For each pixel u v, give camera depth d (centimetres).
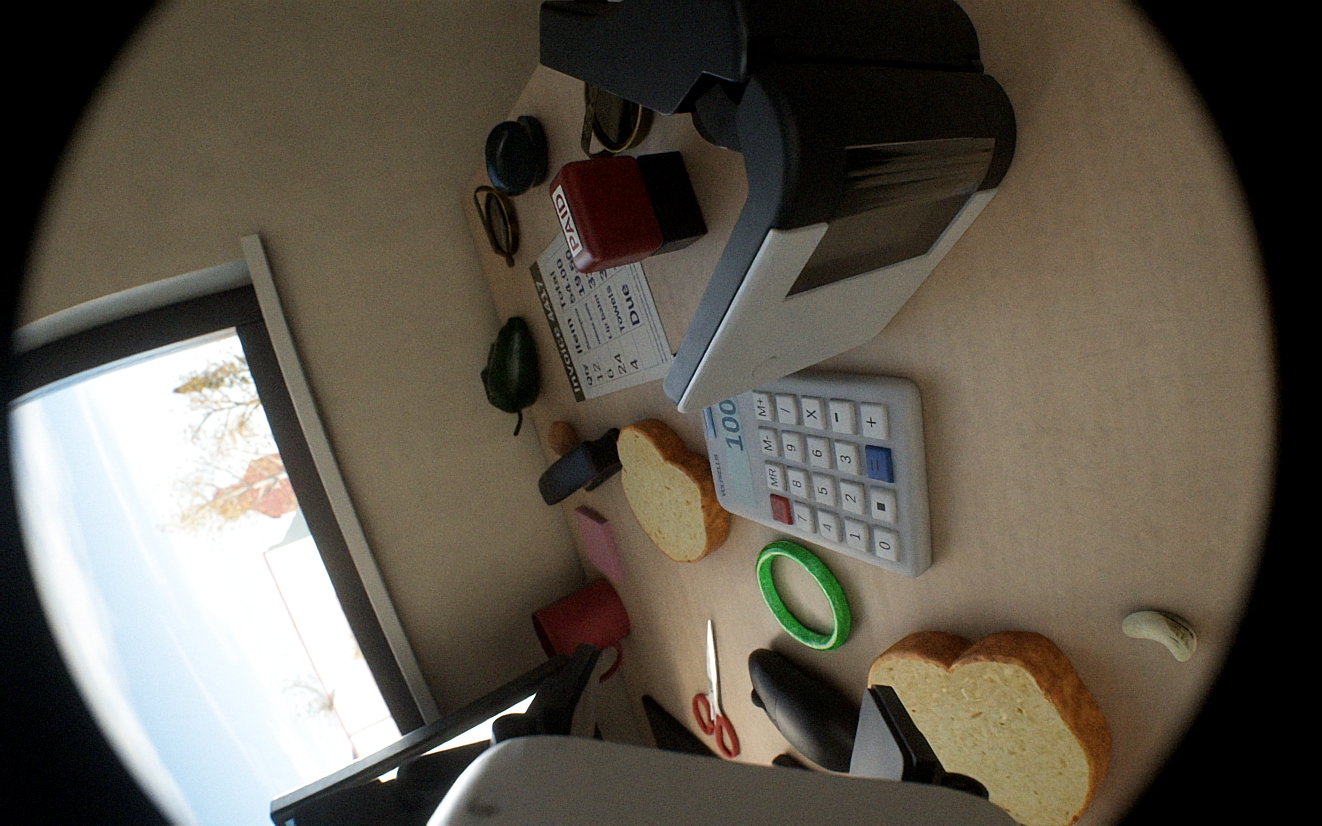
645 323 41.1
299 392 59.1
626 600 65.7
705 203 31.5
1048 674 20.3
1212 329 13.9
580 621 64.5
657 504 44.7
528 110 46.1
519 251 58.3
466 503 70.2
